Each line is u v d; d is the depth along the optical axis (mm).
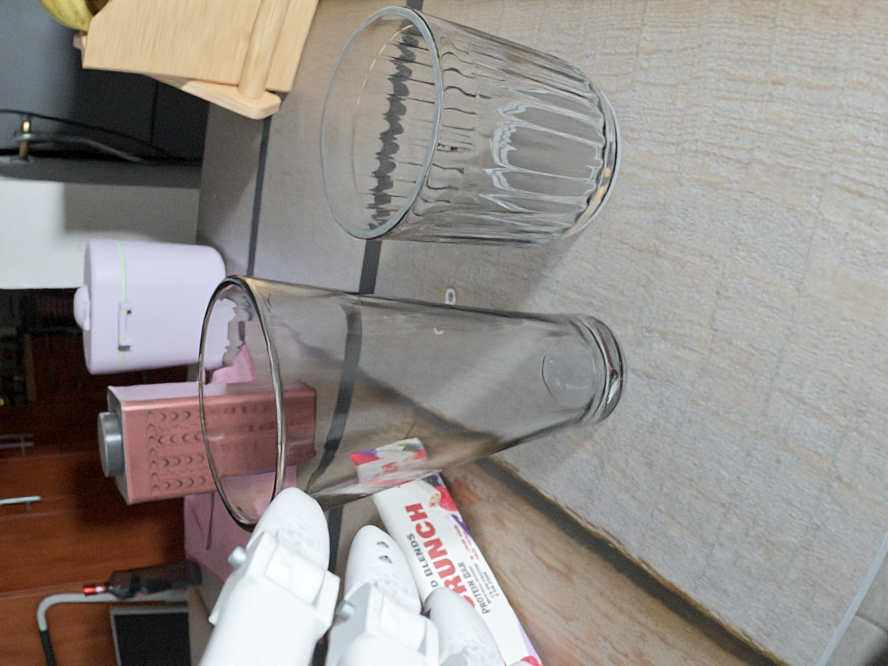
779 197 186
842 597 170
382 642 90
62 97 954
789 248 185
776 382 190
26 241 630
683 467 219
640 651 234
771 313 191
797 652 181
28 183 613
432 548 295
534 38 269
